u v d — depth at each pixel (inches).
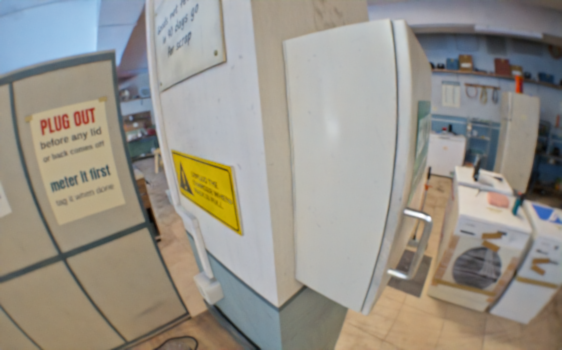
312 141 8.73
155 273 45.64
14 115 20.01
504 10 45.09
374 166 6.98
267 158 8.93
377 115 6.38
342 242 8.94
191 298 63.88
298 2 8.48
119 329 38.66
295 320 14.34
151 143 304.27
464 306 39.07
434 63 131.19
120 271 39.19
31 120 22.81
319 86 7.68
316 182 9.19
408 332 40.43
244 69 8.19
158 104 16.93
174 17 11.17
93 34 97.14
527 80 66.69
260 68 7.79
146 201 87.63
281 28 8.10
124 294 39.96
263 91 8.12
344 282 9.41
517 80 62.93
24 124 21.96
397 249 9.06
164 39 13.09
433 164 138.81
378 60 5.71
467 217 38.01
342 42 6.37
